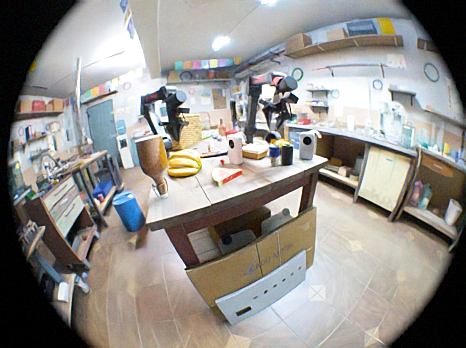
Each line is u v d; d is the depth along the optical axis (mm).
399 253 506
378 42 643
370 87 1142
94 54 917
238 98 4388
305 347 249
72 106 1831
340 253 801
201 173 585
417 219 651
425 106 470
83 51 652
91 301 289
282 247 606
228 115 4537
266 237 565
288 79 444
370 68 1009
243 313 534
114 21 562
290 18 1233
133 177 2568
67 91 1228
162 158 362
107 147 2941
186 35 1627
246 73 3387
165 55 2187
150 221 309
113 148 3062
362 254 707
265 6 1015
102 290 441
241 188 450
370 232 867
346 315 343
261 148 735
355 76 1276
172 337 329
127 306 426
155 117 686
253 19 1362
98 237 923
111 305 368
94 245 827
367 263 614
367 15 492
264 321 471
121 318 315
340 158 1826
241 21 1410
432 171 533
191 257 444
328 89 1776
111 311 323
